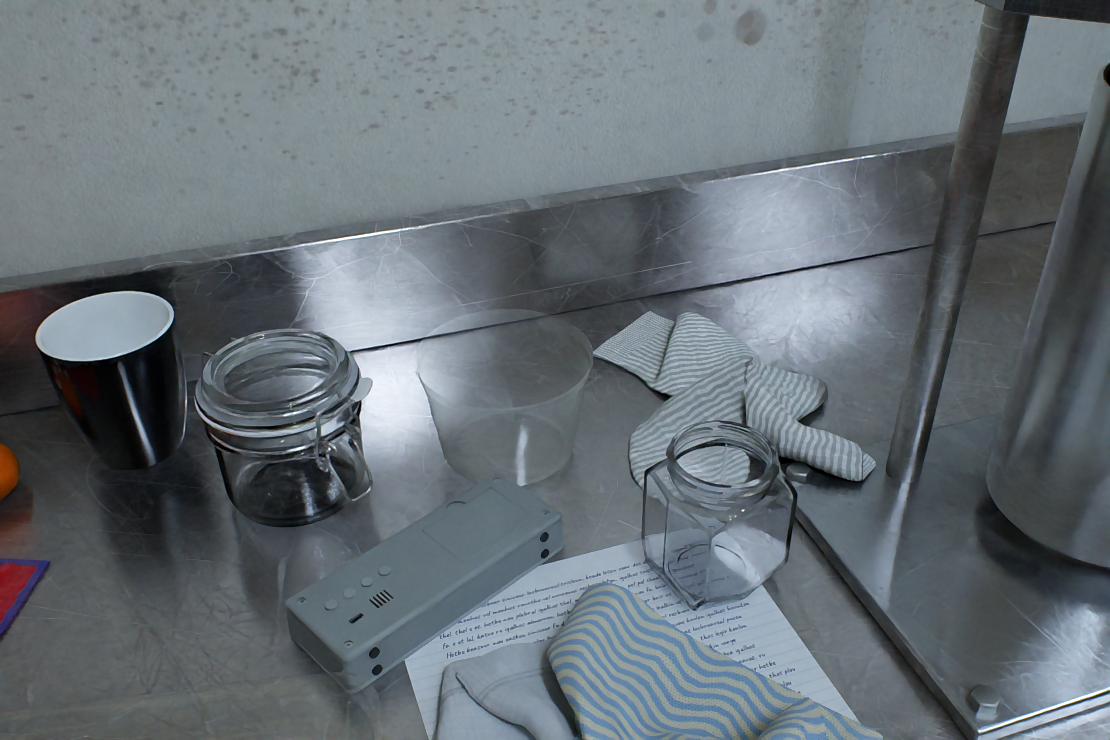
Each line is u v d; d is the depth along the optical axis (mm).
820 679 570
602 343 844
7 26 660
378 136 775
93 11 671
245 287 777
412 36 744
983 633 580
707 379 726
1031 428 594
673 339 814
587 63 797
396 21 735
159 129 723
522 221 821
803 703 520
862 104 896
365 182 791
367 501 692
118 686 571
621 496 694
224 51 710
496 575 614
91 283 738
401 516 680
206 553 654
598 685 529
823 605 614
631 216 851
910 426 660
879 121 912
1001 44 525
